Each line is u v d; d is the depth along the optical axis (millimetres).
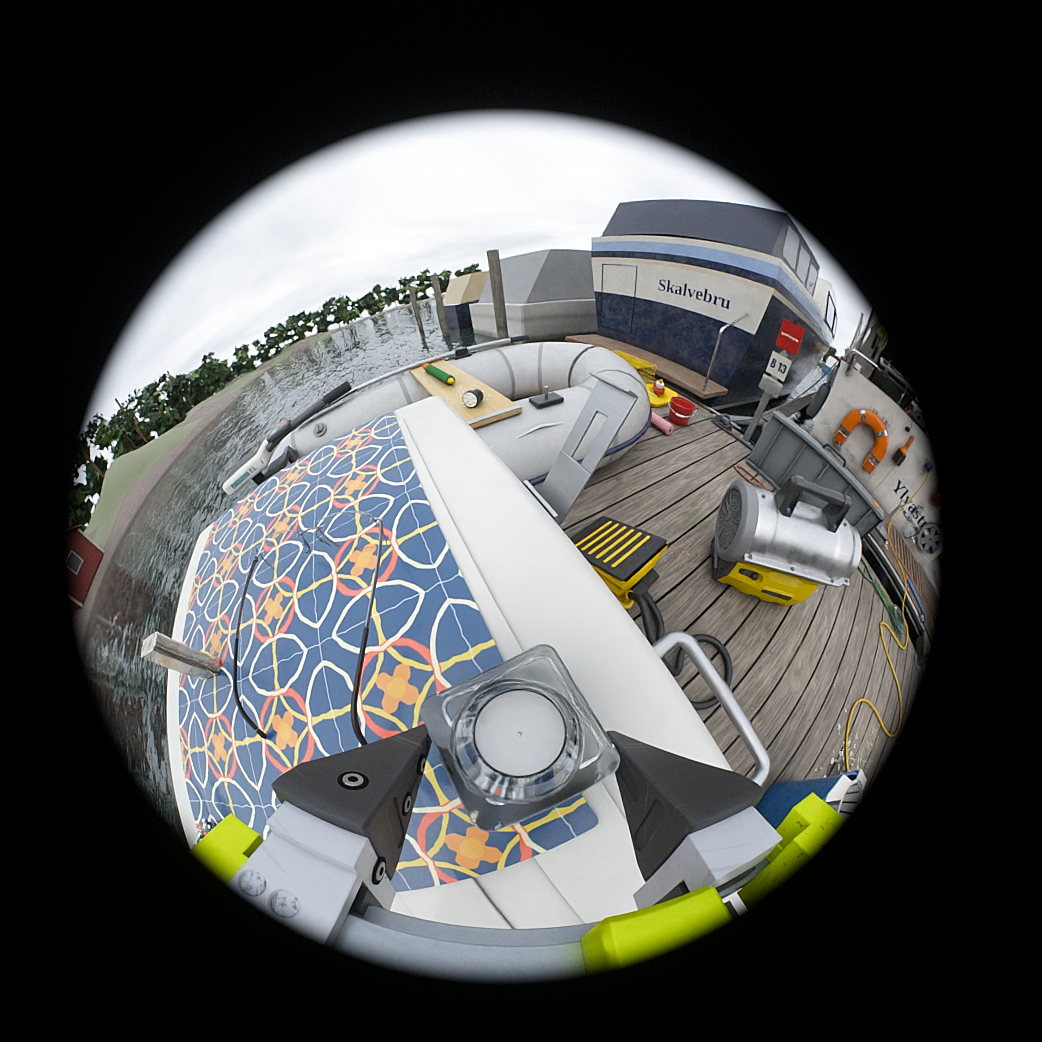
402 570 168
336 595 162
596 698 116
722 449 1066
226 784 72
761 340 1142
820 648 454
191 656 102
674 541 811
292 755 97
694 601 664
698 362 1745
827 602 528
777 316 891
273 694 120
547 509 205
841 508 299
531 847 71
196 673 109
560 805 84
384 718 115
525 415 705
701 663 137
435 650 136
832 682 373
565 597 151
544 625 143
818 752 265
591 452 184
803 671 441
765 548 460
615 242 1461
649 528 832
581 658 130
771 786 281
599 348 999
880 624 353
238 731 100
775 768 312
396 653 136
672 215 850
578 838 72
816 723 325
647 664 123
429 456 247
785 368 638
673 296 1481
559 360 1112
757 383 1782
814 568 390
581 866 62
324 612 155
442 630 142
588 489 962
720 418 1212
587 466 189
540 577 160
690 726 98
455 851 71
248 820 59
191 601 173
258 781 81
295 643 142
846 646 409
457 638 139
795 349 532
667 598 685
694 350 1701
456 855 69
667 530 819
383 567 171
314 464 275
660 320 1799
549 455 734
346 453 272
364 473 239
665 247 1125
